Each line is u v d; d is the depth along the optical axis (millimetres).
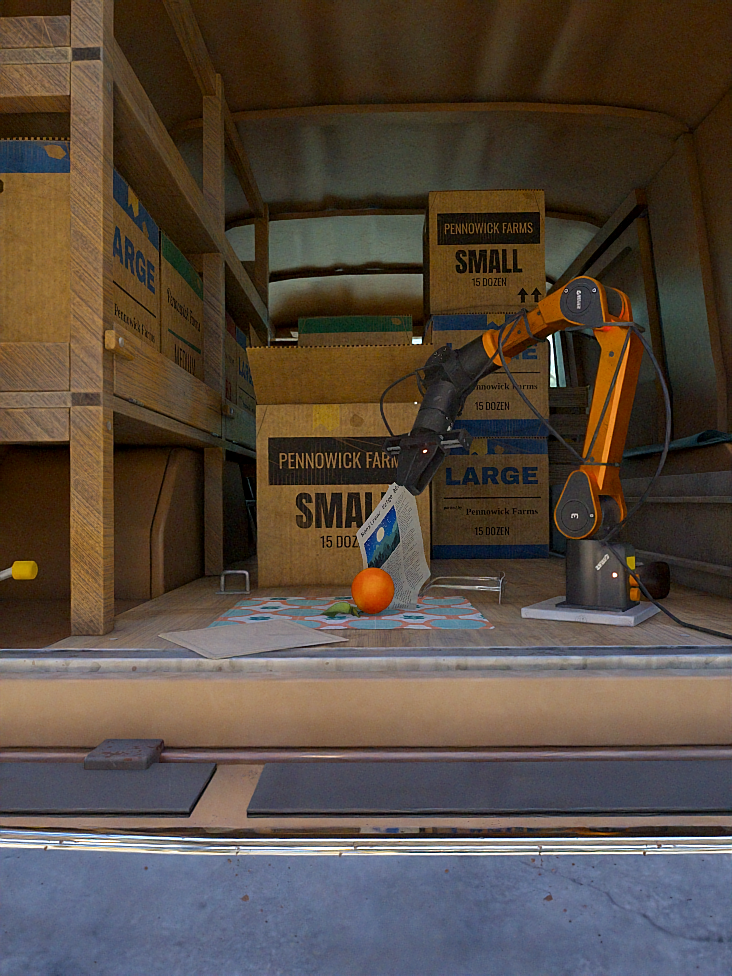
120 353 920
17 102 910
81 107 895
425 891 537
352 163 2596
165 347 1292
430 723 721
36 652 791
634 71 2007
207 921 540
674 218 2369
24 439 890
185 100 2105
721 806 580
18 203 950
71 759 713
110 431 916
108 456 908
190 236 1496
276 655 767
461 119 2238
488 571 1634
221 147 1610
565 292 993
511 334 1080
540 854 536
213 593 1288
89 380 890
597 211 2912
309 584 1354
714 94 2002
